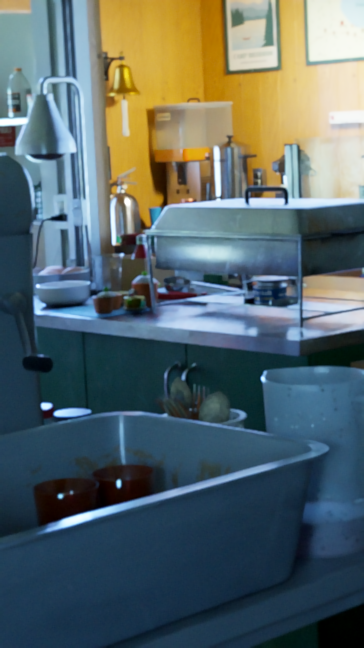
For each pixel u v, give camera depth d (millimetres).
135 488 1847
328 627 3348
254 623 1484
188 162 7502
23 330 2024
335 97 7152
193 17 7757
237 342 3366
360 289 4126
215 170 7239
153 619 1476
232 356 3423
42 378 4007
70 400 3923
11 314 2021
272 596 1507
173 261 3691
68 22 4654
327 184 7263
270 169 7547
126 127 7283
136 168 7557
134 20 7482
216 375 3473
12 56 9103
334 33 7096
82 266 4728
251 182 7271
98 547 1400
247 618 1476
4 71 9187
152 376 3652
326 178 7263
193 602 1513
